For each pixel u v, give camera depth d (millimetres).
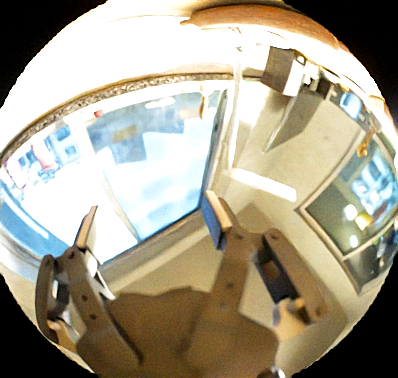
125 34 157
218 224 83
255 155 987
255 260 78
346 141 796
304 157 1238
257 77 416
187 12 119
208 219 103
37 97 129
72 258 56
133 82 240
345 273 1078
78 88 190
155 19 155
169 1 63
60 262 57
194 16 110
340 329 690
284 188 507
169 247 1325
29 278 339
